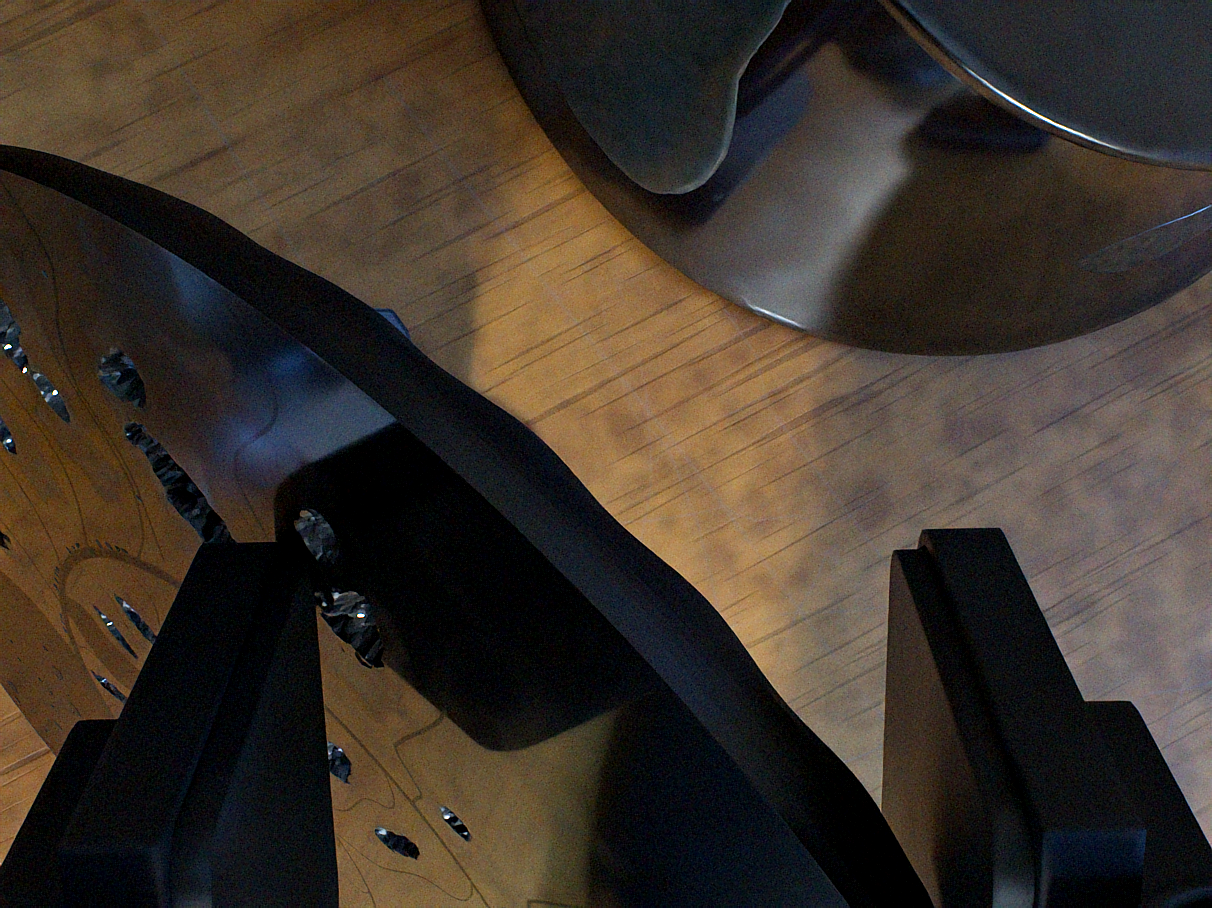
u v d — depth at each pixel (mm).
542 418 235
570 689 114
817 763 110
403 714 134
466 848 141
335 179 229
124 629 166
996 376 244
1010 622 115
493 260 233
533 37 223
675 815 114
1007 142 199
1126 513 249
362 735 142
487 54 231
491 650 118
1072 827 94
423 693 129
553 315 234
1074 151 200
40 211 125
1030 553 247
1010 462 246
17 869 108
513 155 232
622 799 118
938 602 121
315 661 132
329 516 122
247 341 115
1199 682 252
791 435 240
